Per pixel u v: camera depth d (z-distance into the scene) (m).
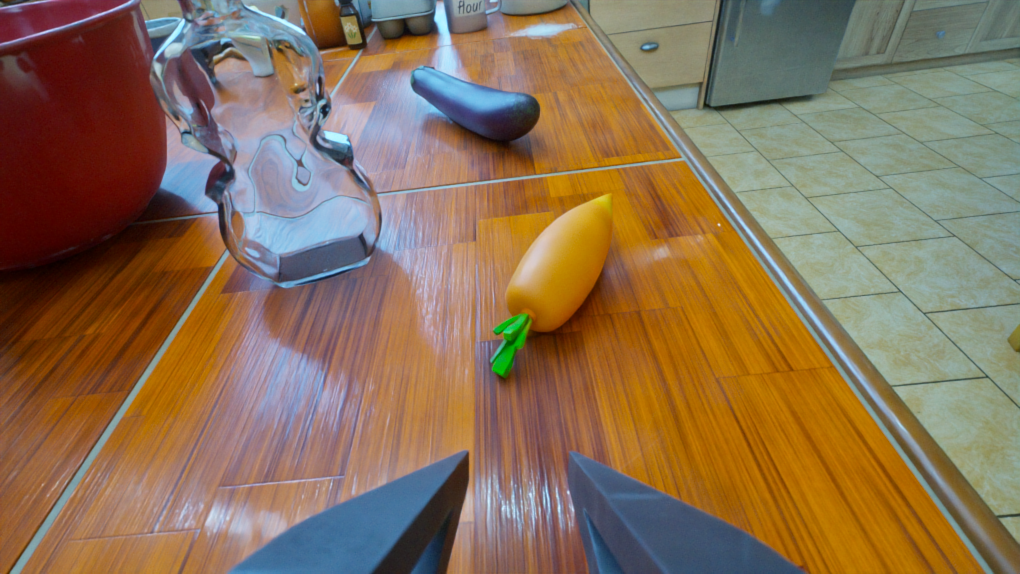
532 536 0.184
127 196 0.376
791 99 2.588
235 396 0.253
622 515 0.089
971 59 2.663
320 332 0.283
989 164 1.919
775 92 2.491
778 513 0.180
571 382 0.236
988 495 1.005
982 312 1.367
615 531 0.092
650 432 0.211
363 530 0.081
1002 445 1.080
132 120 0.355
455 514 0.122
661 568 0.069
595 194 0.366
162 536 0.200
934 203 1.769
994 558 0.162
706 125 2.466
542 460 0.207
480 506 0.195
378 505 0.092
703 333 0.250
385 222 0.369
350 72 0.690
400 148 0.470
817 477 0.189
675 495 0.189
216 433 0.237
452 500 0.118
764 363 0.232
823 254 1.626
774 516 0.180
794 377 0.224
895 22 2.504
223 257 0.359
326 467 0.216
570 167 0.403
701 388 0.225
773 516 0.180
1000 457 1.061
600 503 0.102
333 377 0.256
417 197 0.393
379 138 0.495
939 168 1.937
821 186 1.934
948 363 1.254
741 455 0.199
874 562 0.165
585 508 0.116
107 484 0.222
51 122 0.302
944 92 2.449
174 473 0.222
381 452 0.219
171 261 0.361
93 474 0.227
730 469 0.195
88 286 0.348
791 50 2.359
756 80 2.447
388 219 0.372
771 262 0.286
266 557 0.070
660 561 0.071
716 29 2.370
